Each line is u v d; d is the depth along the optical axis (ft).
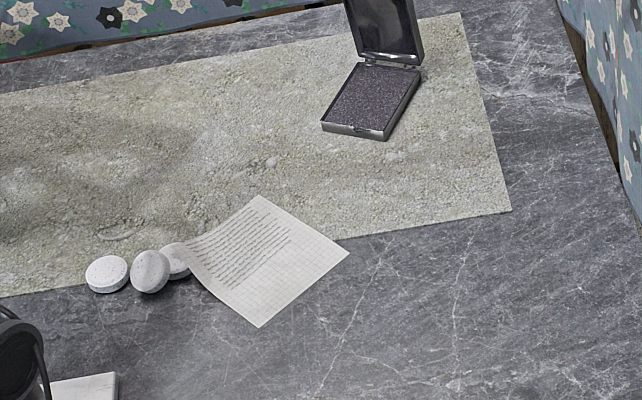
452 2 4.365
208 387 3.353
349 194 3.770
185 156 4.015
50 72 4.461
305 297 3.519
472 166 3.767
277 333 3.444
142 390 3.384
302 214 3.743
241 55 4.340
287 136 4.002
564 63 4.040
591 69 3.923
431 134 3.897
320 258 3.611
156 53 4.440
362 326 3.412
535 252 3.498
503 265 3.483
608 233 3.504
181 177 3.947
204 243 3.701
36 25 4.477
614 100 3.689
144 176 3.979
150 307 3.590
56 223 3.892
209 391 3.343
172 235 3.771
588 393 3.146
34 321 3.628
